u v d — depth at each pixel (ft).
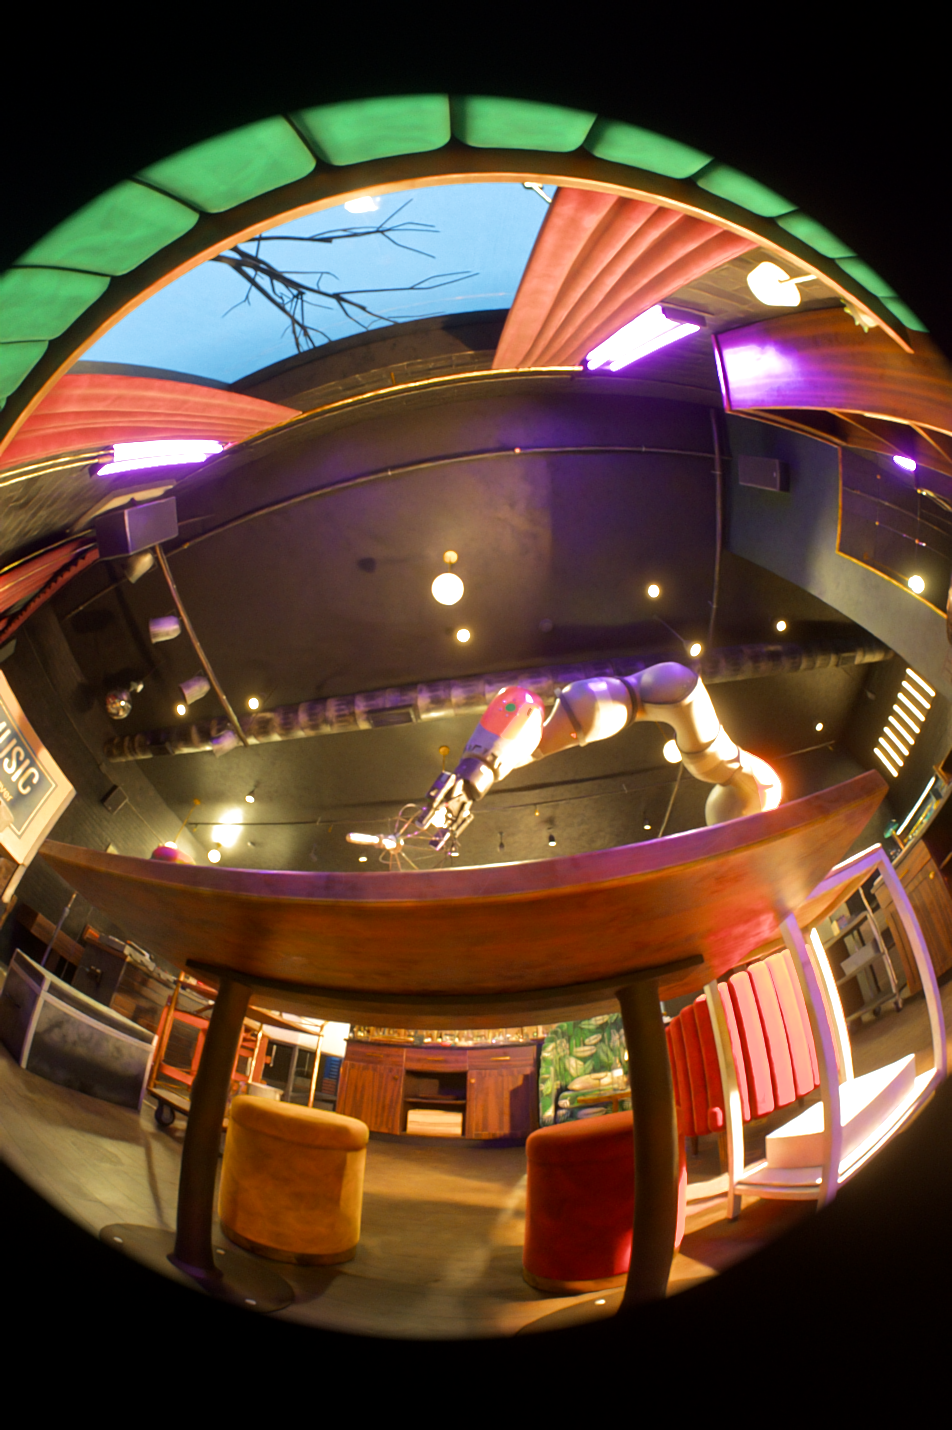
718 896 0.894
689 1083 2.078
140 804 14.299
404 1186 2.271
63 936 6.946
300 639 10.731
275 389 3.806
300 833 16.308
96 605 9.816
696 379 3.991
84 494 3.414
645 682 2.628
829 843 0.781
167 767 14.428
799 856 0.802
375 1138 5.126
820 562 4.714
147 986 5.945
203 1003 7.477
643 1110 0.811
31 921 5.985
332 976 1.359
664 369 3.840
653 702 2.556
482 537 8.897
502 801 14.378
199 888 0.984
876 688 9.296
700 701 2.332
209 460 5.718
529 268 1.211
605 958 1.147
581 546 8.834
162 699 12.208
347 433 7.364
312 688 11.724
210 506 8.274
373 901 0.897
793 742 12.215
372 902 0.896
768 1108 1.100
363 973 1.280
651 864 0.811
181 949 1.539
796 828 0.725
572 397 6.551
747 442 5.543
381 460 7.800
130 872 1.053
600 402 6.524
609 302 1.555
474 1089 6.027
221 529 8.370
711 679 9.420
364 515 8.638
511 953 1.069
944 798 1.819
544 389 6.140
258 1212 0.615
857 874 1.289
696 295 1.263
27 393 0.534
